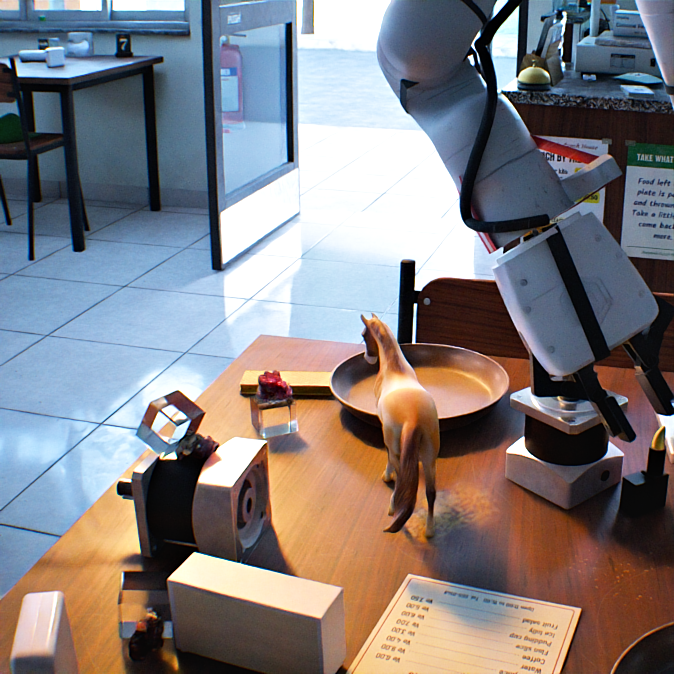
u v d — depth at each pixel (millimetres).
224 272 3850
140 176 4763
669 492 965
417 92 774
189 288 3658
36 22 4645
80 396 2750
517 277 734
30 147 3811
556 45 2632
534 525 901
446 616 766
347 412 1106
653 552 864
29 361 2958
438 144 746
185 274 3809
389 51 720
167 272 3823
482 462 1010
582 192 745
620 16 2792
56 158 4814
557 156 2473
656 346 767
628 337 745
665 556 859
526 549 864
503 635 746
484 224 730
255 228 4146
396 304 3583
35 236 4220
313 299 3599
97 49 4593
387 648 726
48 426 2565
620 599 798
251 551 836
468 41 723
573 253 740
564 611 777
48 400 2713
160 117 4647
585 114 2429
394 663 710
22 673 576
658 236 2493
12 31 4601
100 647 705
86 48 4436
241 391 1137
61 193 4861
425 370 1209
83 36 4429
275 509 907
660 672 703
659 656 709
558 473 928
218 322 3344
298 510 907
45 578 779
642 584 818
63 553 815
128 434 2553
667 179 2444
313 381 1148
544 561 847
